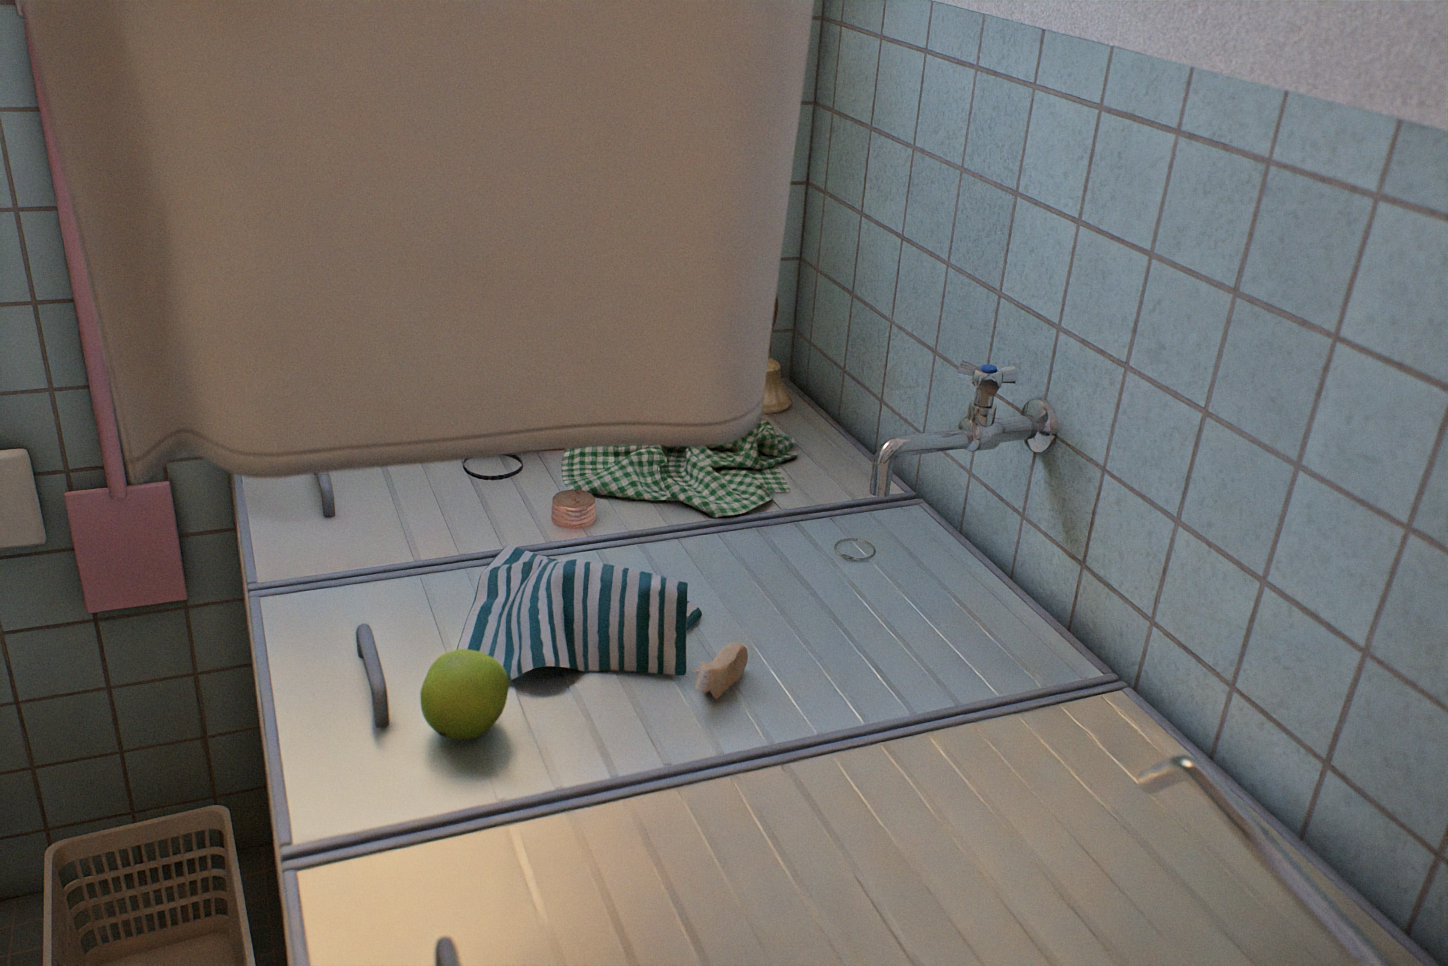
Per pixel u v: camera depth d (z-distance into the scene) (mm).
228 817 1540
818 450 1532
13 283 1333
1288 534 952
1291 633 961
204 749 1662
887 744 1033
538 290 818
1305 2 882
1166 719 1106
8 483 1388
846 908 872
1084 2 1095
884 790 984
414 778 962
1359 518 891
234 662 1623
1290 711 972
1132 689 1122
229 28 682
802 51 841
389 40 715
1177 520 1063
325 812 924
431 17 721
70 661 1540
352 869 875
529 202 791
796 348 1721
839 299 1586
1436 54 795
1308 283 908
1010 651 1166
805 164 1617
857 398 1573
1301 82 893
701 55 778
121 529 1465
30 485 1399
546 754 995
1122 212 1081
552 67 761
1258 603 989
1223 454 1005
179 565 1511
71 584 1498
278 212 732
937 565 1302
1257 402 965
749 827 937
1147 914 883
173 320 782
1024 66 1183
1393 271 842
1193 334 1020
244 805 1724
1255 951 861
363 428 814
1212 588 1034
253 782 1713
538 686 1075
